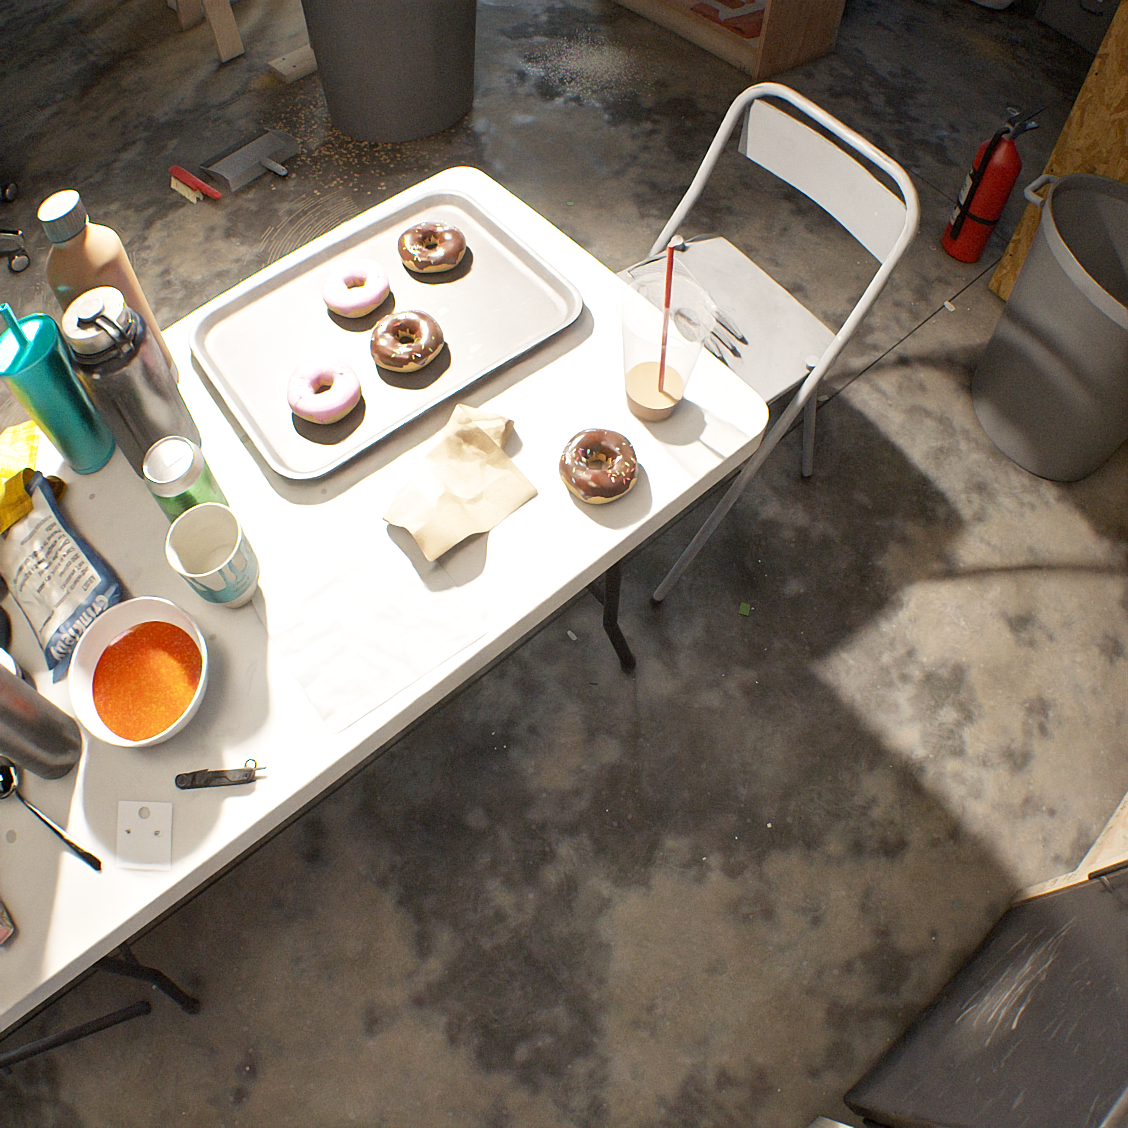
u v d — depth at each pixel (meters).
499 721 1.582
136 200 2.271
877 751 1.562
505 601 0.879
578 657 1.643
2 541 0.848
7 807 0.755
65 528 0.854
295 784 0.786
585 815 1.504
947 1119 0.859
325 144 2.368
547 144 2.364
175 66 2.649
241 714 0.816
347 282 1.049
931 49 2.811
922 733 1.578
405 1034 1.316
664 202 2.250
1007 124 1.822
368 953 1.380
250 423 0.954
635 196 2.258
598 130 2.404
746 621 1.683
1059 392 1.629
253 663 0.841
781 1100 1.264
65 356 0.807
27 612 0.842
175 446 0.817
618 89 2.518
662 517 0.951
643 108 2.468
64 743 0.753
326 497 0.931
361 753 0.827
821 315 2.069
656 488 0.944
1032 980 1.014
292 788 0.784
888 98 2.589
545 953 1.390
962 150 2.472
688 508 1.799
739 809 1.512
